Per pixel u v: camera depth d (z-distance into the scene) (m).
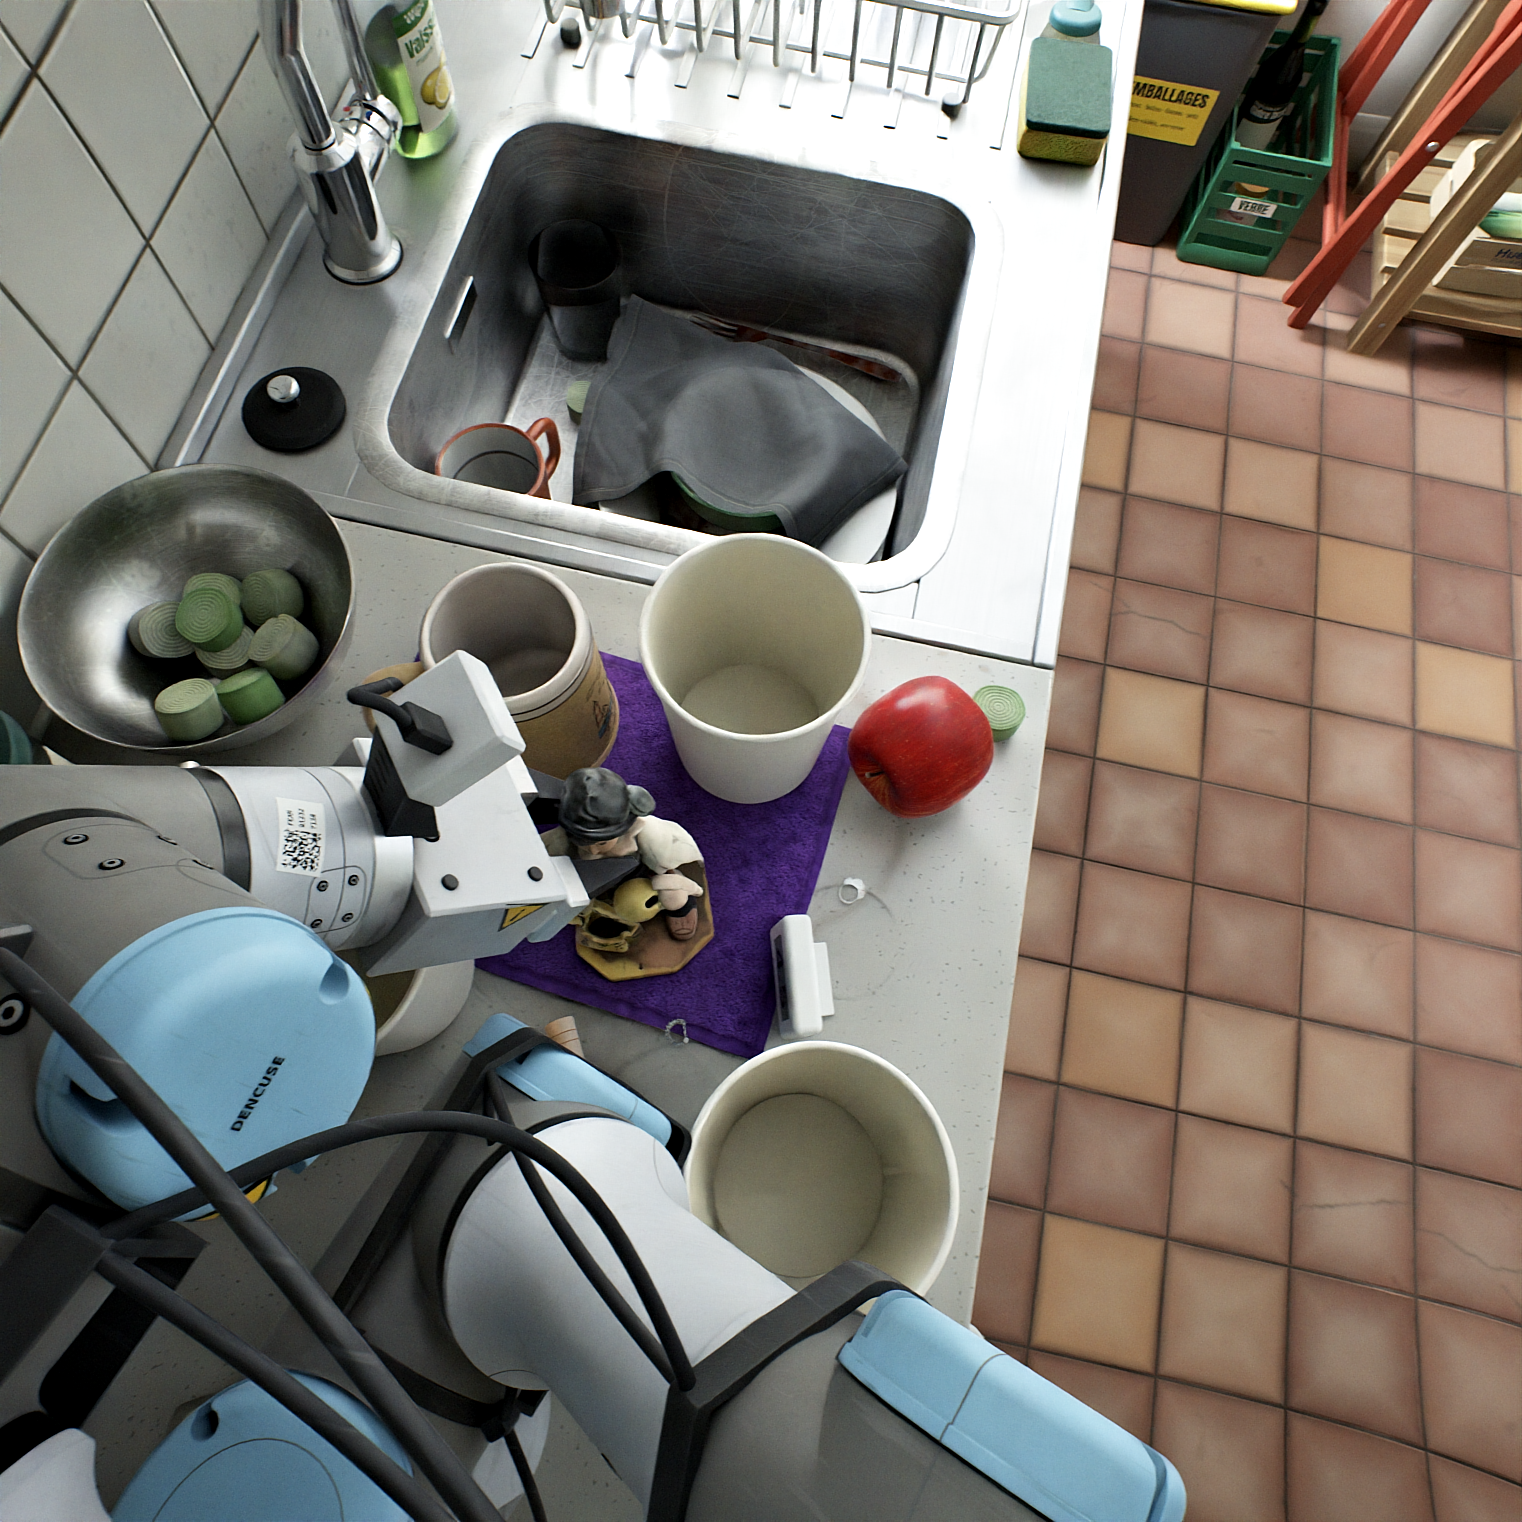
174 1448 0.351
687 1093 0.593
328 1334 0.158
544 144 0.866
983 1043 0.609
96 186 0.611
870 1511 0.211
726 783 0.610
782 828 0.644
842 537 0.901
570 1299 0.316
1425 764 1.669
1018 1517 0.204
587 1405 0.295
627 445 0.909
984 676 0.690
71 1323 0.230
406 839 0.370
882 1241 0.535
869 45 0.897
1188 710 1.684
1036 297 0.809
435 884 0.377
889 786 0.622
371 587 0.694
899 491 0.938
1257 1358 1.369
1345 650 1.734
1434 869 1.609
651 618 0.545
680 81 0.869
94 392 0.640
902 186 0.842
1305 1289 1.399
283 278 0.779
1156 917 1.565
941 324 0.914
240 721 0.625
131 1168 0.211
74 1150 0.212
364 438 0.738
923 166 0.851
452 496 0.725
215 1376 0.536
